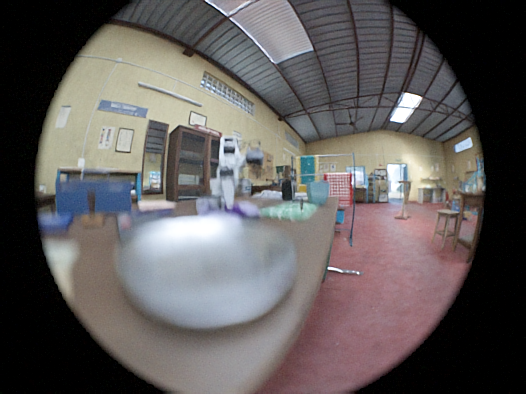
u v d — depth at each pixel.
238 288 0.077
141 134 1.266
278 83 2.978
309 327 0.471
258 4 0.770
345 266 1.075
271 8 0.856
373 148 5.603
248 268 0.107
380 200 5.251
